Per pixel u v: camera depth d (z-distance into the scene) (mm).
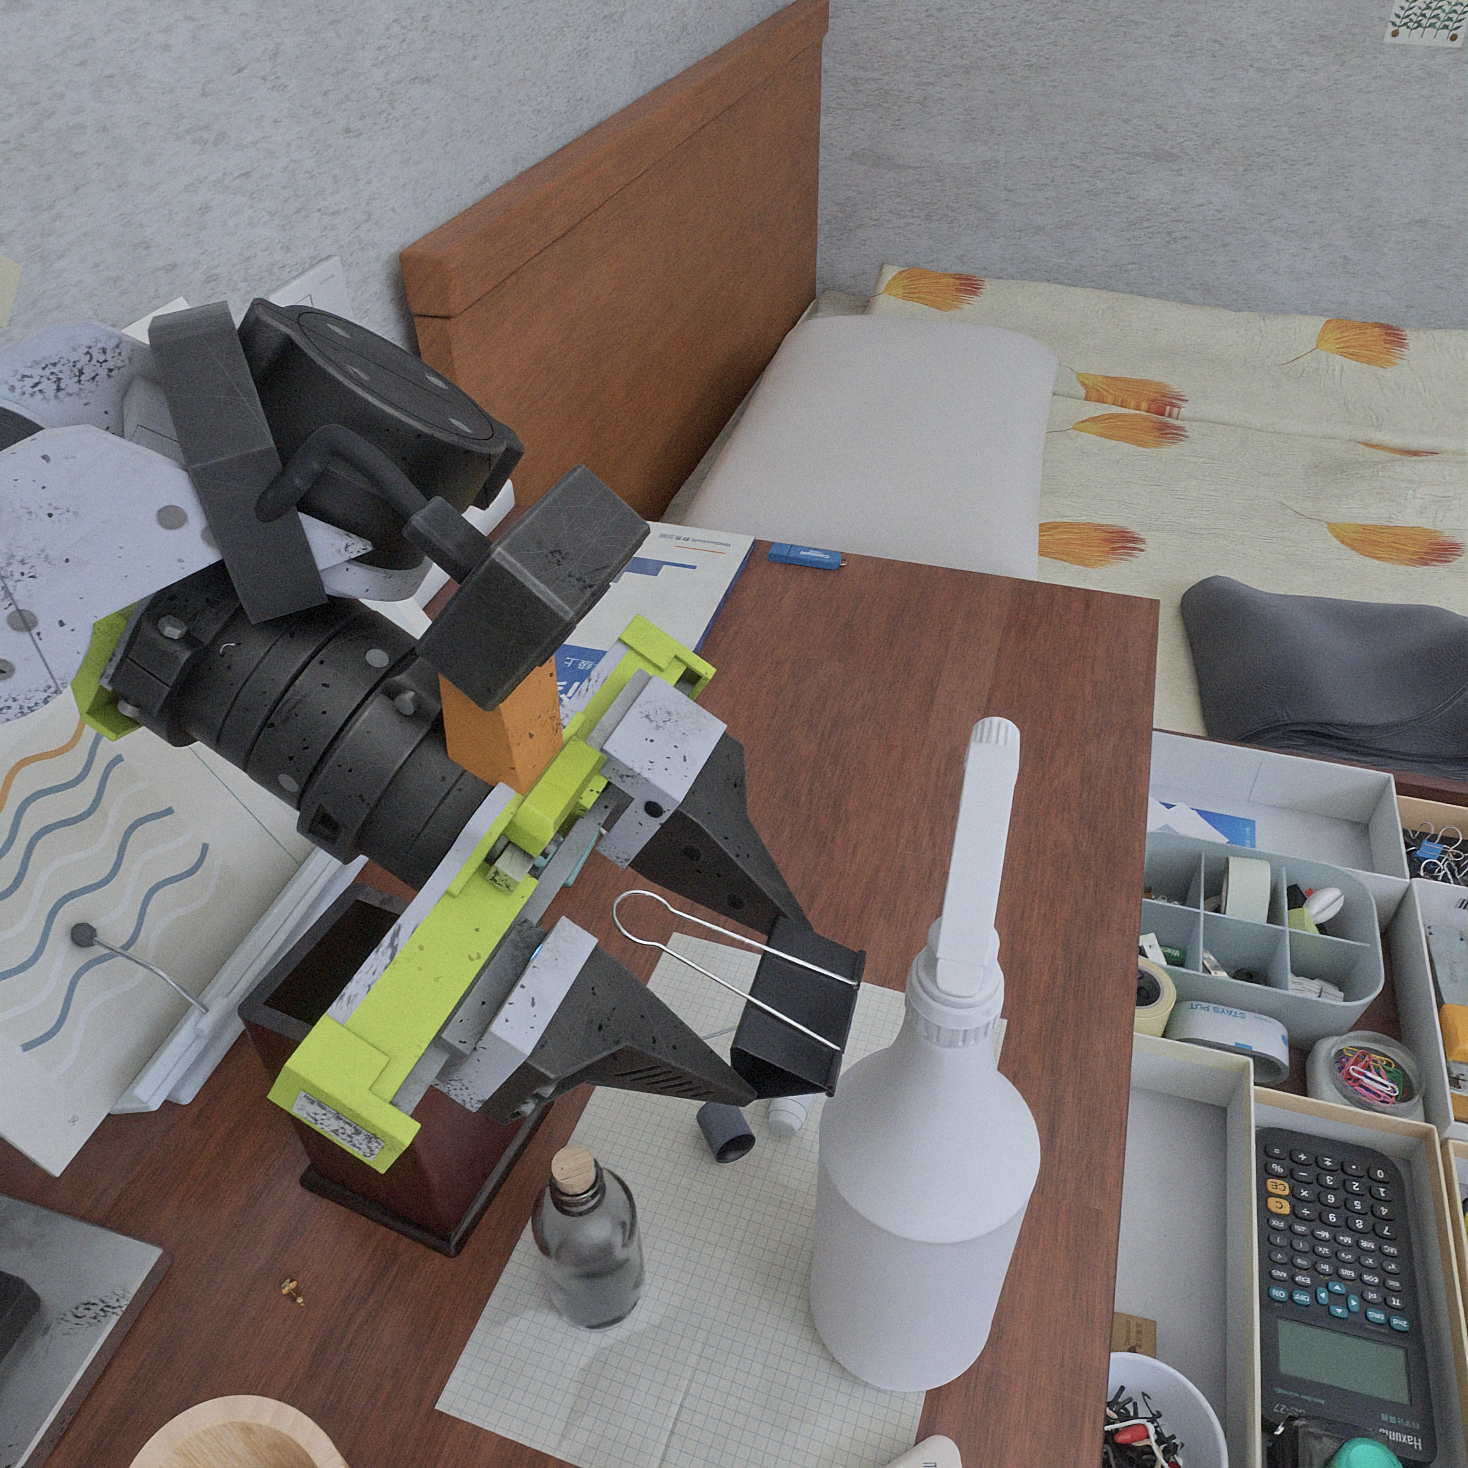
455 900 296
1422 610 1144
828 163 1909
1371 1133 636
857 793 708
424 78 902
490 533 945
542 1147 533
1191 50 1661
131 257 662
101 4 608
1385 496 1348
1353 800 831
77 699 308
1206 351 1656
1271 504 1365
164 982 539
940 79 1782
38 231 599
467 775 300
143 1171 525
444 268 871
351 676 297
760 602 864
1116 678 790
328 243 830
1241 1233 583
